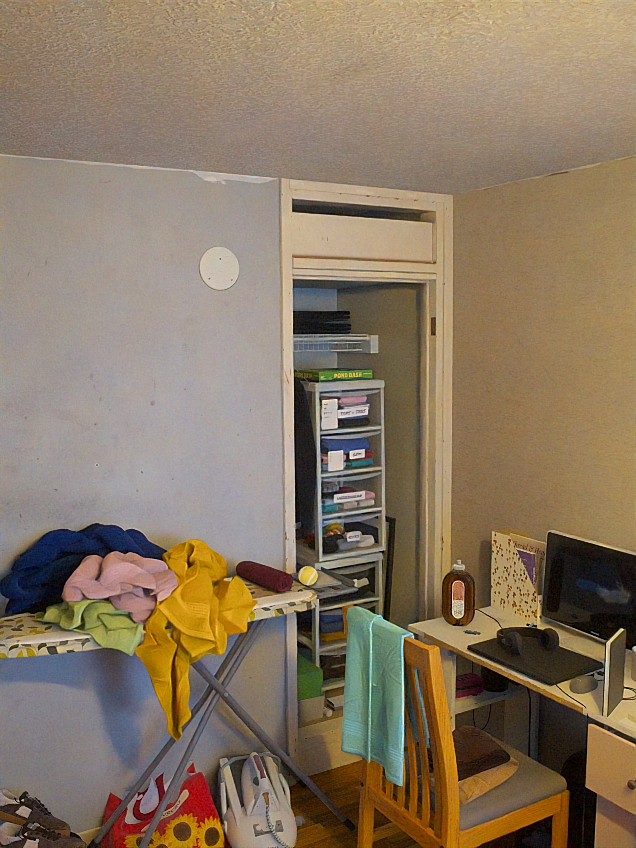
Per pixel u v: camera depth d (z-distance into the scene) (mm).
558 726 3144
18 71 1792
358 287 4070
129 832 2912
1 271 2640
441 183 3229
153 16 1497
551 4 1450
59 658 2838
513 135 2440
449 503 3614
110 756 2959
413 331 3715
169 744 2878
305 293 4153
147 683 3007
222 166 2870
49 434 2760
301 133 2408
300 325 3827
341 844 2934
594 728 2287
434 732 2265
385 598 3944
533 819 2465
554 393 3072
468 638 2929
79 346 2786
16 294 2670
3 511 2706
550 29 1573
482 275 3367
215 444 3064
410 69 1823
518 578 3123
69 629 2517
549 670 2581
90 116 2182
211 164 2833
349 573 3745
